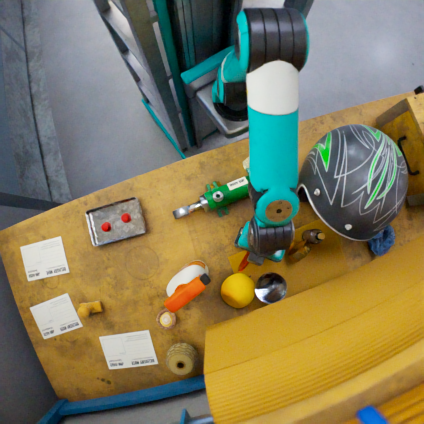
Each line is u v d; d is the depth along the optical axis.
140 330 0.751
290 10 0.321
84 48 1.737
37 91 1.711
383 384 0.147
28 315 0.751
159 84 0.780
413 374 0.147
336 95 1.710
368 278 0.454
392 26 1.761
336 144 0.568
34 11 1.768
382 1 1.780
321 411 0.146
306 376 0.288
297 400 0.273
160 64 0.692
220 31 0.697
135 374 0.740
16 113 1.460
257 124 0.390
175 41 0.633
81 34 1.746
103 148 1.683
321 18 1.757
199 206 0.728
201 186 0.779
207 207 0.720
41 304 0.752
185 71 0.727
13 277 0.759
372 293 0.387
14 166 1.327
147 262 0.764
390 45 1.747
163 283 0.760
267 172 0.410
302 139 0.789
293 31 0.316
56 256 0.763
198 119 1.121
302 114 1.699
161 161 1.677
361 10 1.769
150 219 0.773
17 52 1.593
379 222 0.541
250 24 0.314
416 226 0.771
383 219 0.538
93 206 0.775
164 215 0.774
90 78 1.718
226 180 0.780
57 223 0.772
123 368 0.742
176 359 0.669
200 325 0.752
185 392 0.670
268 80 0.354
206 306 0.756
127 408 0.692
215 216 0.773
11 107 1.412
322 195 0.571
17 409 0.633
